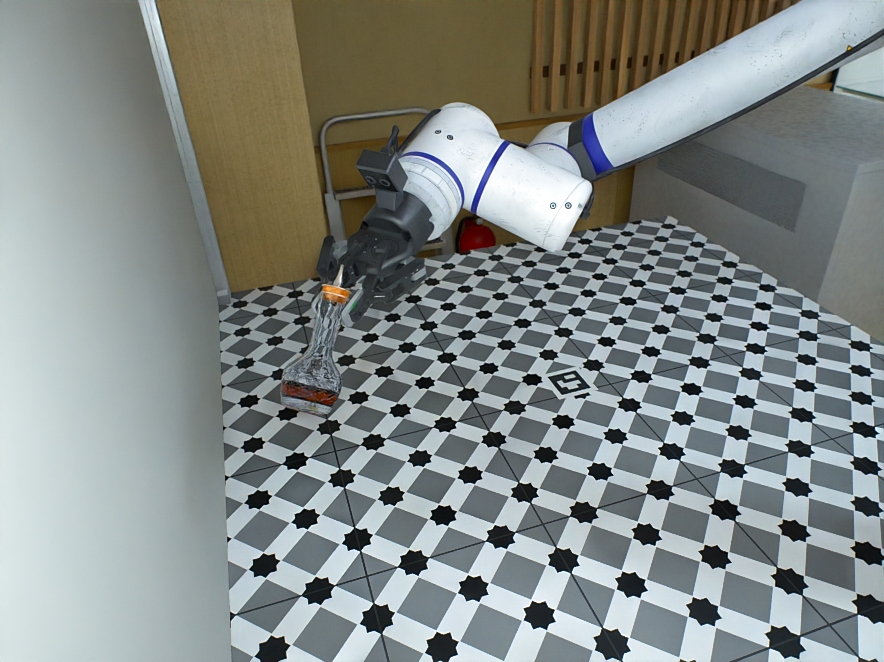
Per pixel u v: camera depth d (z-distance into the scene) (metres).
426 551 0.918
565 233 0.779
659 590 0.850
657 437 1.100
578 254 1.714
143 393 0.628
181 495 0.703
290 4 1.566
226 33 1.556
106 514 0.450
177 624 0.576
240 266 1.862
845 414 1.130
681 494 0.989
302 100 1.685
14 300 0.370
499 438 1.114
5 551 0.300
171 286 0.925
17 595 0.303
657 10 2.377
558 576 0.875
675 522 0.944
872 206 1.810
